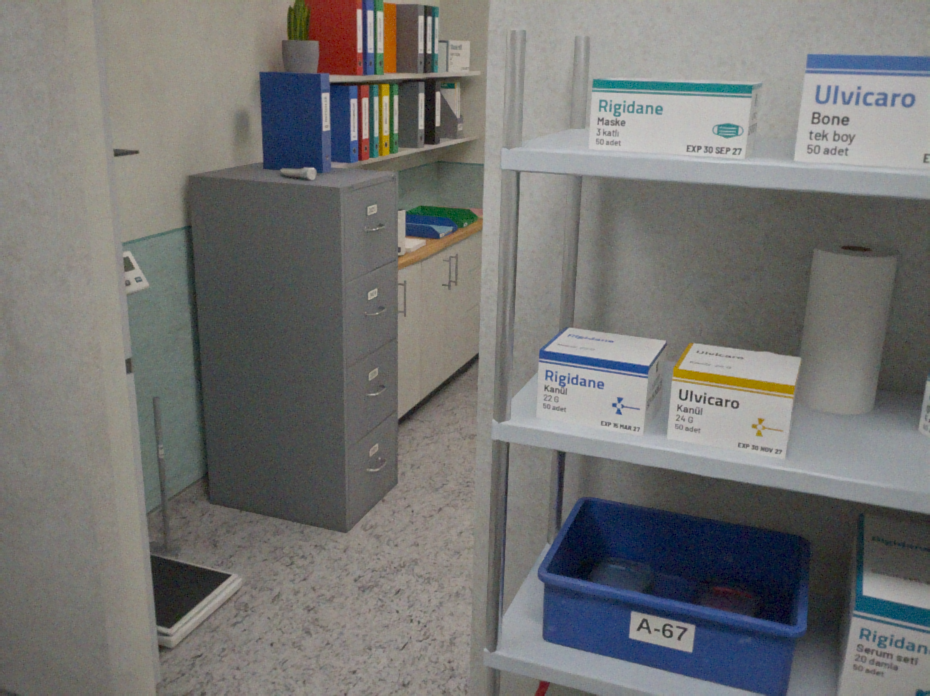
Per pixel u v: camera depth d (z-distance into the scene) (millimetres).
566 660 1364
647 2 1436
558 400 1264
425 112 4774
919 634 1174
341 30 3891
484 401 1729
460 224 4959
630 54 1466
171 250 3377
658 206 1516
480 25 5312
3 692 2482
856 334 1286
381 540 3497
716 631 1296
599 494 1697
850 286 1270
